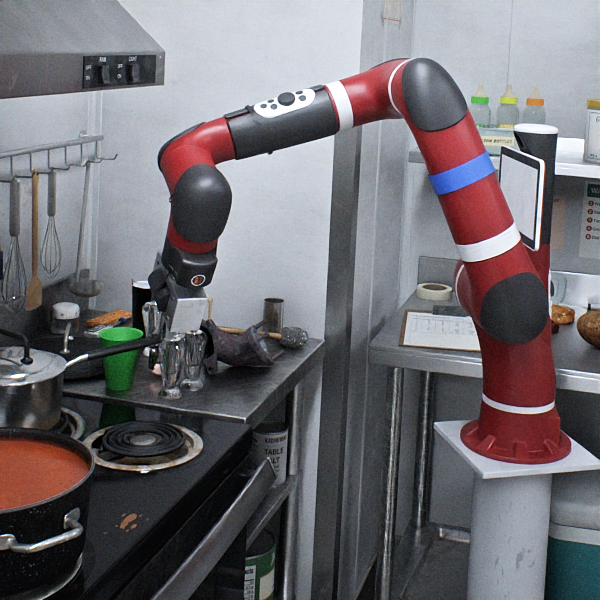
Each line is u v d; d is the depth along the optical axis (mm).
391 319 2590
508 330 1720
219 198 1628
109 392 1968
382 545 2442
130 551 1388
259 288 2432
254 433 2288
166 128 2468
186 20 2438
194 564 1462
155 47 1822
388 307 2838
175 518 1527
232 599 1811
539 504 1928
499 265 1691
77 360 1813
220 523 1569
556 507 2424
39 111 2282
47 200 2237
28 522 1225
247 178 2424
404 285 2961
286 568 2372
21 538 1223
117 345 1856
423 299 2803
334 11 2347
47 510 1242
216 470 1679
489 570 1938
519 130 1913
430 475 2978
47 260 2358
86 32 1636
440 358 2334
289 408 2347
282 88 2389
